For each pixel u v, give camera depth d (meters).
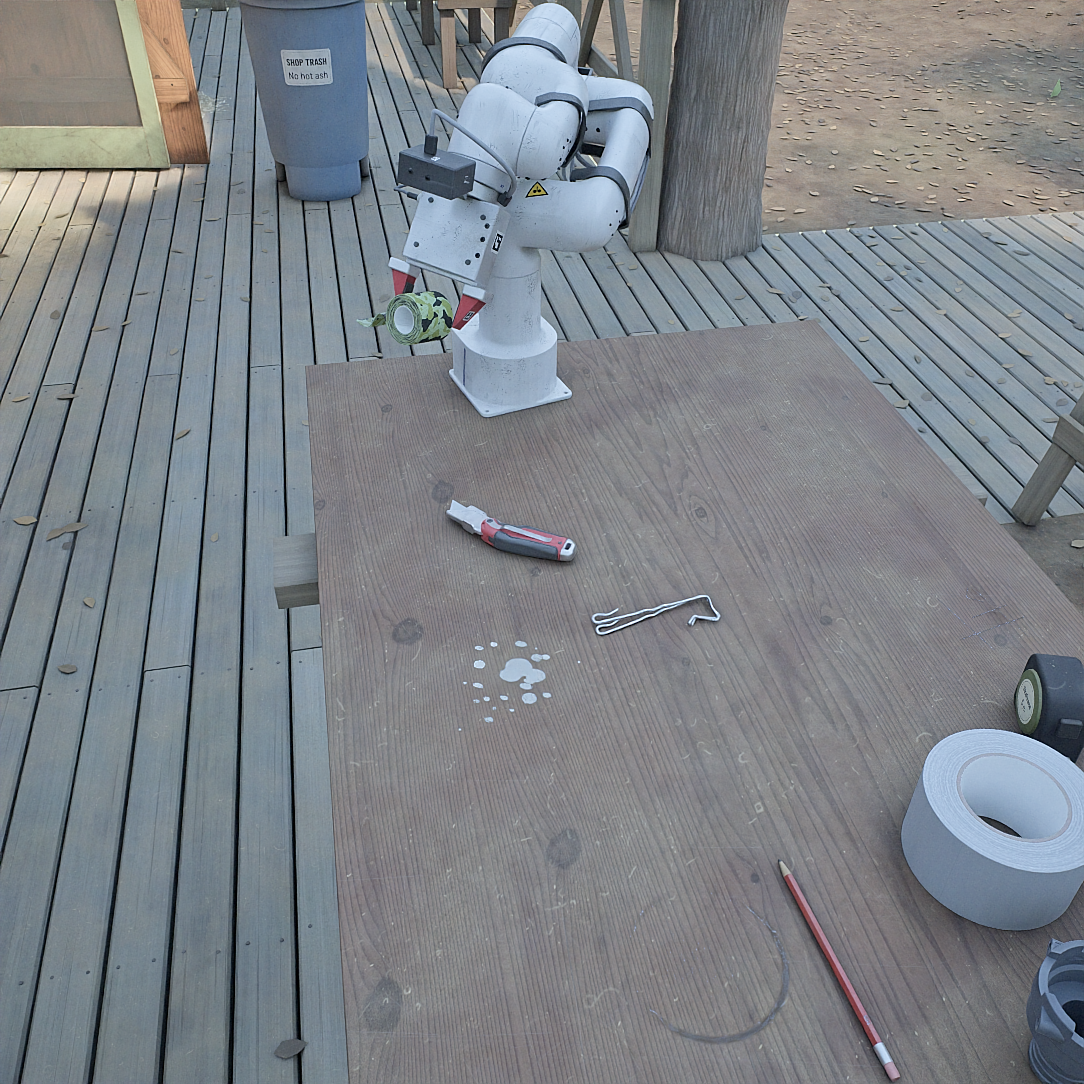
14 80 4.022
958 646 1.016
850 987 0.733
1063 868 0.733
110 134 4.143
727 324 3.242
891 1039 0.712
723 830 0.844
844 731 0.929
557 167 1.134
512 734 0.921
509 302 1.281
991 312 3.332
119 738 1.904
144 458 2.618
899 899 0.797
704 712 0.944
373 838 0.834
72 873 1.682
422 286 3.430
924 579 1.095
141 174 4.214
